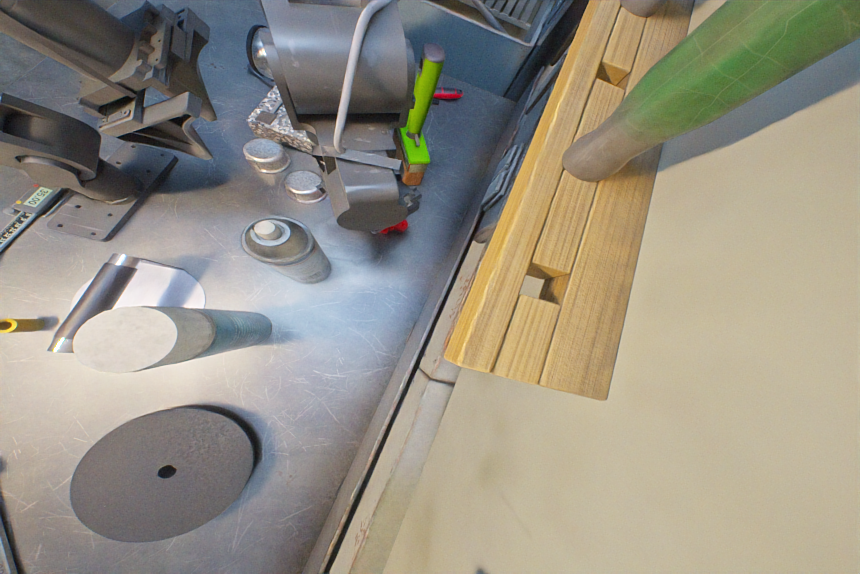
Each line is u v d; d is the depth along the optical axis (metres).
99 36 0.186
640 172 0.137
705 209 0.106
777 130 0.096
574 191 0.126
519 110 0.514
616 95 0.146
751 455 0.066
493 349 0.101
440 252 0.488
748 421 0.069
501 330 0.104
